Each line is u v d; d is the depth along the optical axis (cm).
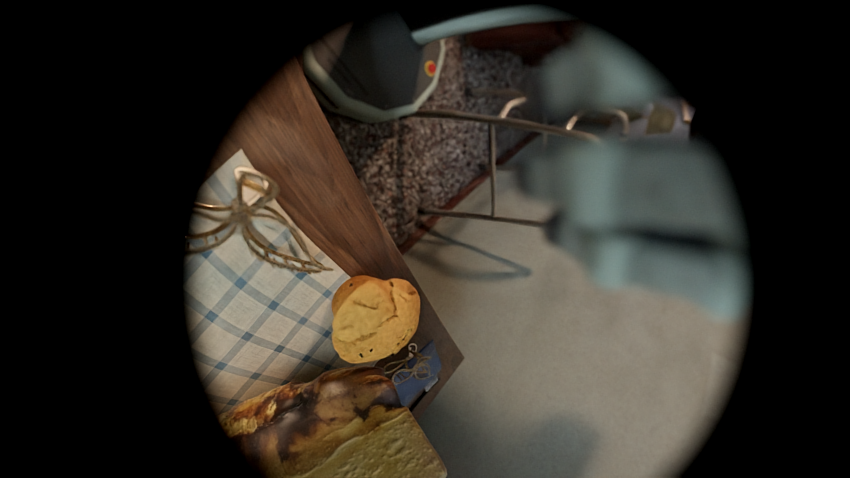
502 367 73.5
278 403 13.1
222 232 9.7
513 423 62.7
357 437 14.2
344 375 17.2
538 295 87.0
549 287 88.2
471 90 102.1
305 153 11.9
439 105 97.5
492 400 67.8
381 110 57.4
